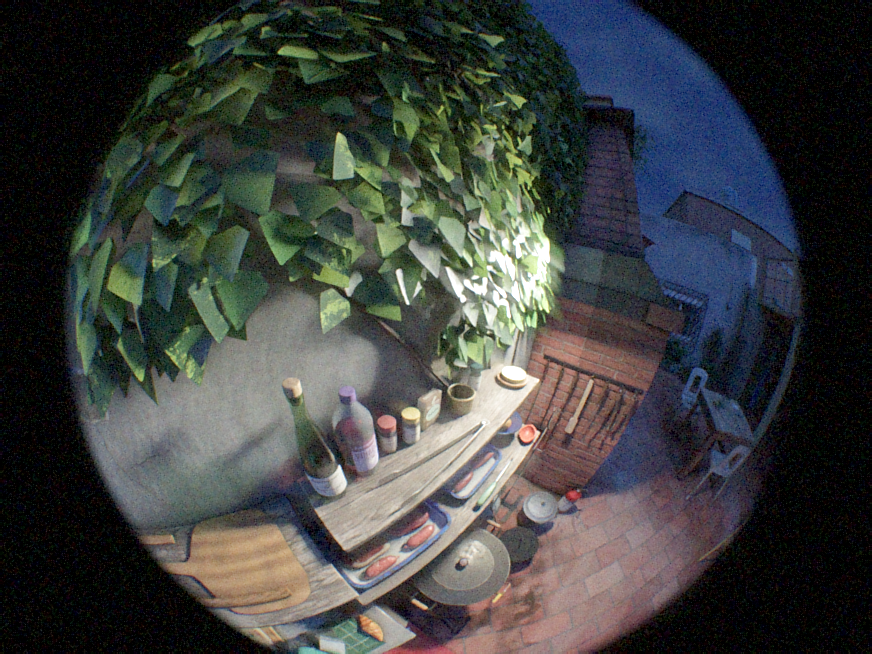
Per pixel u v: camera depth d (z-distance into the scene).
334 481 0.352
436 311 0.619
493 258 0.626
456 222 0.445
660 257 3.365
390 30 0.175
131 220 0.066
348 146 0.268
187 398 0.205
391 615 0.323
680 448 1.448
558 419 1.376
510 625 0.375
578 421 1.304
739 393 1.483
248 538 0.207
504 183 0.545
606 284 1.075
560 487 1.440
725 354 2.227
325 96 0.206
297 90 0.174
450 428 0.635
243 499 0.282
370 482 0.436
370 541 0.440
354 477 0.441
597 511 1.176
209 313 0.165
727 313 2.153
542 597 0.558
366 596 0.265
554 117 0.599
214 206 0.148
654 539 0.598
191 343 0.161
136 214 0.070
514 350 1.198
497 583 0.493
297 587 0.150
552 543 1.010
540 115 0.518
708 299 2.525
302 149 0.258
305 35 0.098
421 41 0.232
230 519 0.225
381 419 0.517
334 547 0.391
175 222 0.120
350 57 0.160
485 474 0.724
